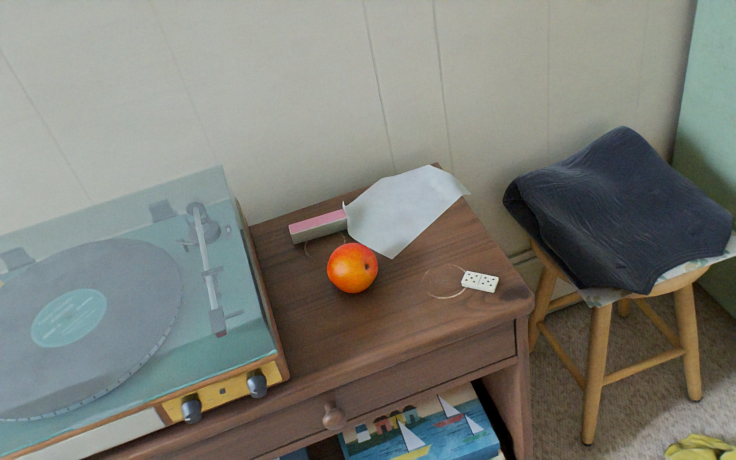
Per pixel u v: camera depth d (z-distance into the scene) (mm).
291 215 1128
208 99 1063
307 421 926
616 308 1638
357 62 1105
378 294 960
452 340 897
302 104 1119
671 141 1452
